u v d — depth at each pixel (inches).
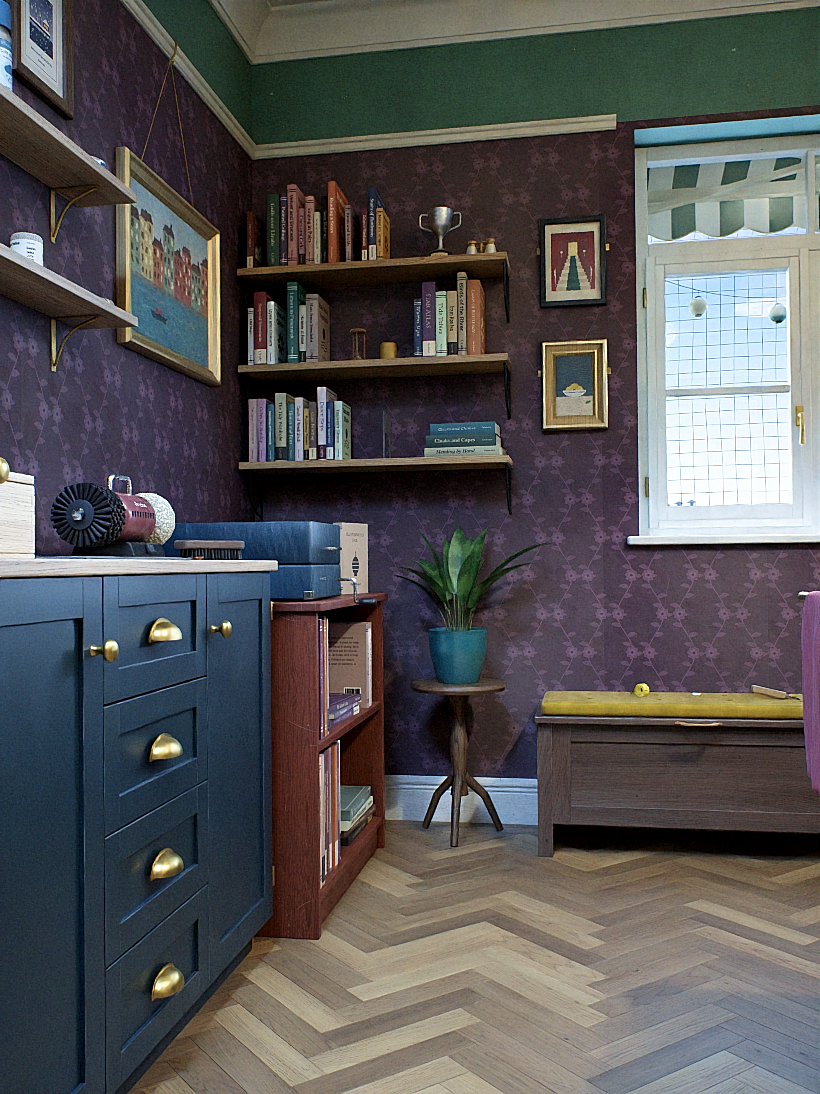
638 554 133.22
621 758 118.77
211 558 85.13
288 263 133.91
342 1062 70.73
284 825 94.51
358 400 140.08
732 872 113.12
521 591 135.87
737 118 131.56
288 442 134.26
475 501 137.08
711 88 132.22
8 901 50.51
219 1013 78.68
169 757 66.86
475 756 136.73
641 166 139.67
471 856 120.29
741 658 130.80
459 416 137.58
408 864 117.32
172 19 115.92
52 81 88.48
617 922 97.75
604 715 118.50
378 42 139.17
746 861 117.22
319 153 141.15
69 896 56.43
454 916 99.85
